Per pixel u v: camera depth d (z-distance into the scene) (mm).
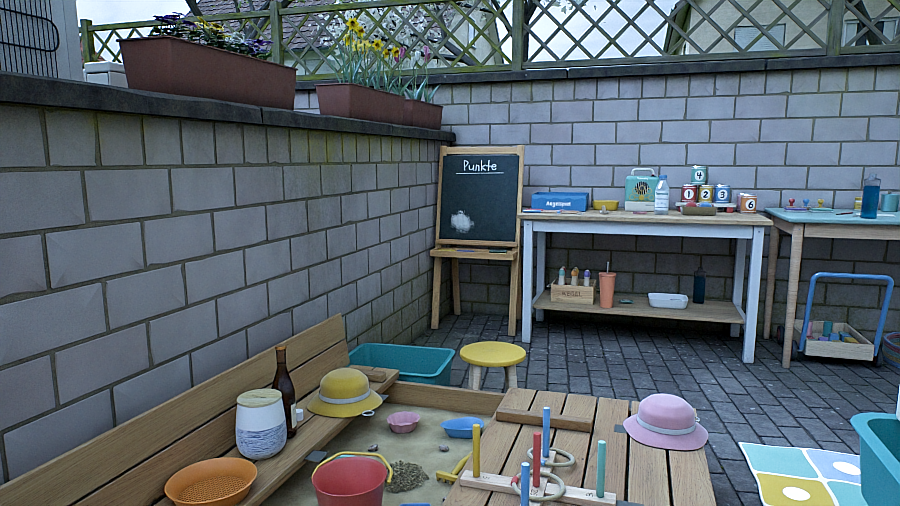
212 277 1676
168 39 1506
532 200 3279
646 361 2897
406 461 1711
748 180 3223
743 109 3178
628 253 3473
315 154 2175
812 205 3149
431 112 3398
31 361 1182
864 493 1087
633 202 3215
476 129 3633
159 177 1475
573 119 3451
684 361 2896
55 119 1206
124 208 1378
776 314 3284
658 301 3122
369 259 2656
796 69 3078
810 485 1787
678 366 2828
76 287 1272
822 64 3003
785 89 3104
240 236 1786
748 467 1905
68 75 1496
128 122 1378
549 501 1343
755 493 1757
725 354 2998
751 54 3216
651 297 3260
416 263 3225
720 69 3146
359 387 1792
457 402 2041
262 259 1895
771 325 3302
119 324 1380
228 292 1749
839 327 3117
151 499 1305
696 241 3351
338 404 1769
